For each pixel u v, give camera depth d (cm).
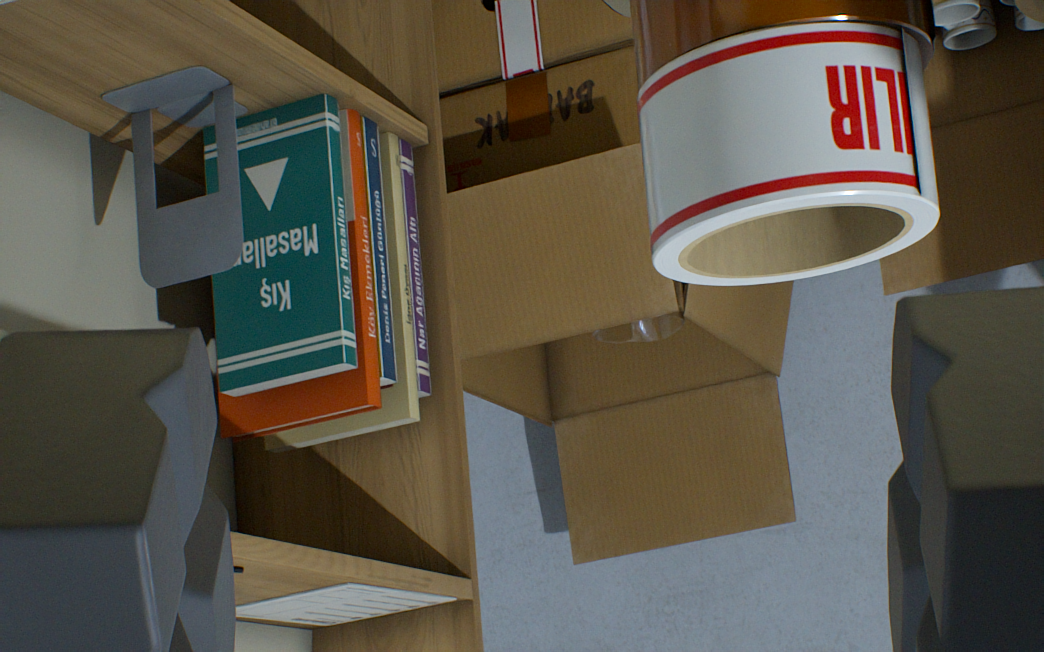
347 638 221.6
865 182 71.5
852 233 79.0
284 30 233.1
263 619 211.3
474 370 251.2
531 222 231.1
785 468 262.9
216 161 210.5
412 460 221.2
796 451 269.3
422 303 220.6
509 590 281.8
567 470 272.5
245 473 228.4
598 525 271.2
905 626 11.1
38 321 199.7
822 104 71.6
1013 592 9.7
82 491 9.8
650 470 268.8
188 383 10.7
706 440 266.3
